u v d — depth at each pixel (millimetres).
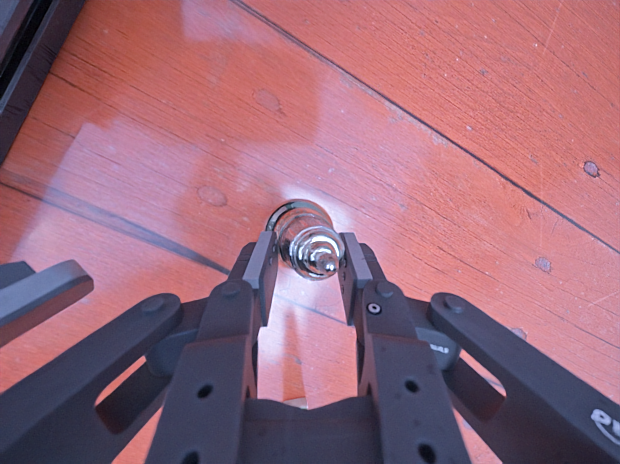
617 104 251
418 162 212
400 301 66
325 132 195
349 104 197
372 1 194
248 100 182
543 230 245
